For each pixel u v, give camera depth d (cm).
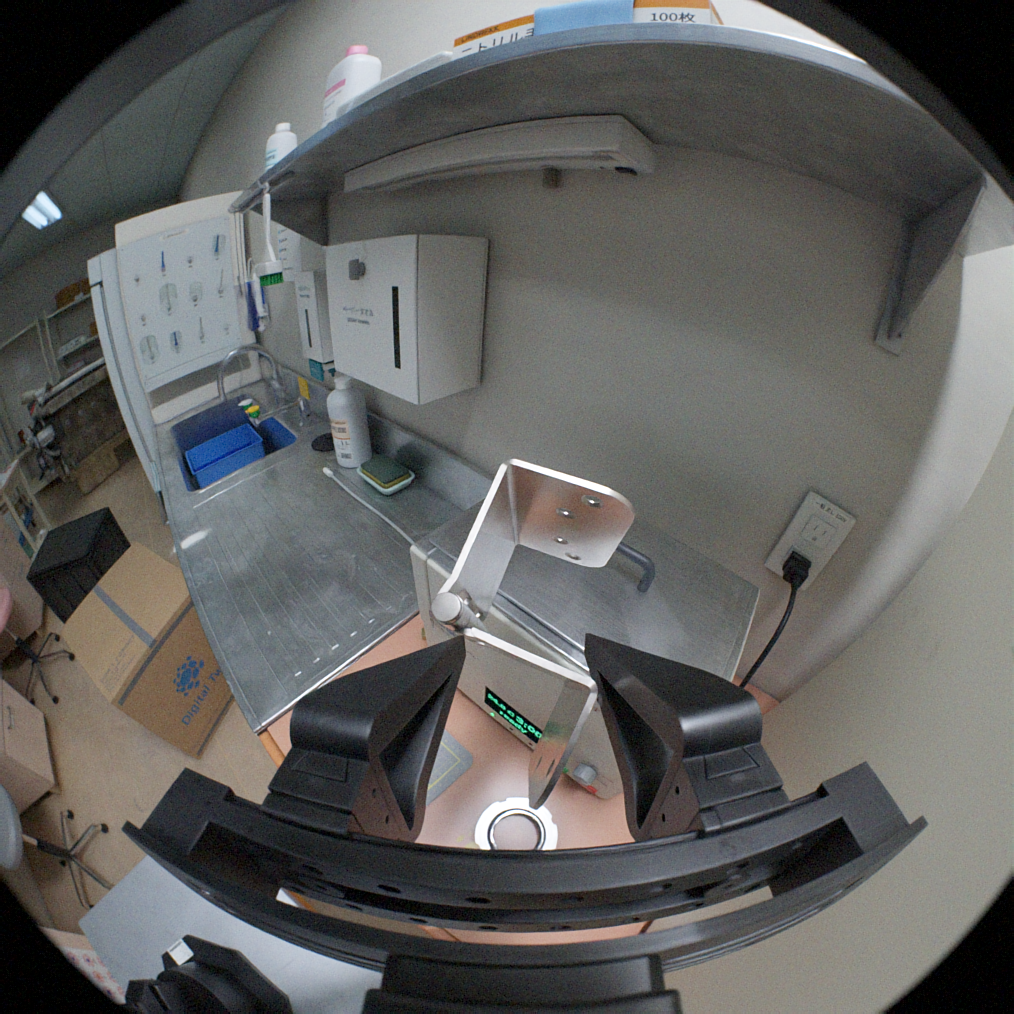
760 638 45.6
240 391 124.7
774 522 37.9
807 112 7.1
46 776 40.7
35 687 71.6
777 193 19.7
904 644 18.5
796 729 29.7
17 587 77.3
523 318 47.7
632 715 10.2
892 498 25.8
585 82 13.5
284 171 31.8
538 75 13.3
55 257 97.5
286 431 101.2
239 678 43.5
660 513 48.9
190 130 74.7
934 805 6.3
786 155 14.4
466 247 41.3
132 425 98.5
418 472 81.4
